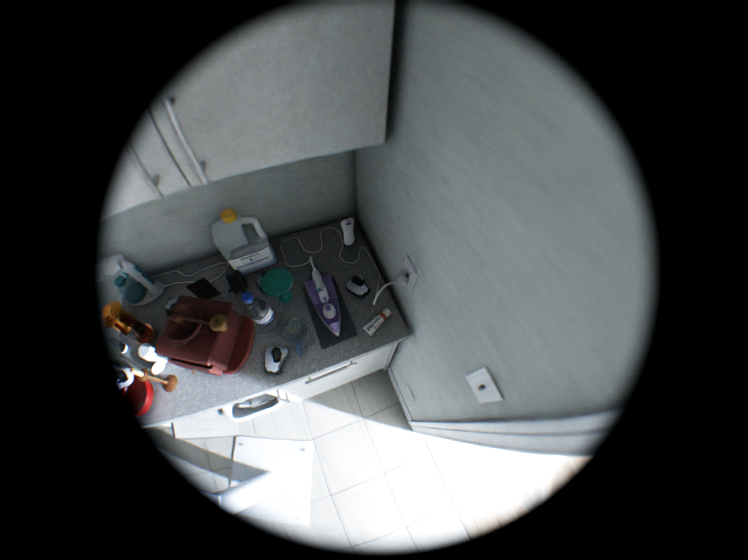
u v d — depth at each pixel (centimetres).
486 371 48.4
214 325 59.7
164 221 79.8
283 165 83.0
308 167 87.6
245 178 81.0
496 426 47.9
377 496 126.9
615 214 19.6
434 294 62.3
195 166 39.5
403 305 90.0
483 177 34.6
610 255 21.2
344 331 86.0
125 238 76.7
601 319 23.7
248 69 34.5
